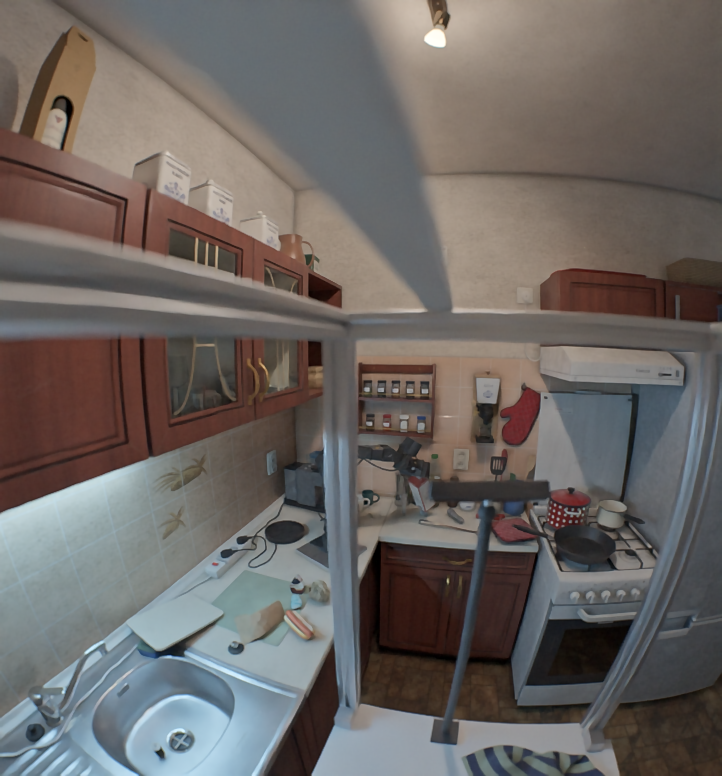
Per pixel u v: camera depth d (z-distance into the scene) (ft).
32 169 0.962
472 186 4.988
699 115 2.155
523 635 4.206
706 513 2.657
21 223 0.991
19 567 1.530
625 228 4.420
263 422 5.178
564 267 4.803
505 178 4.829
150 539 2.902
